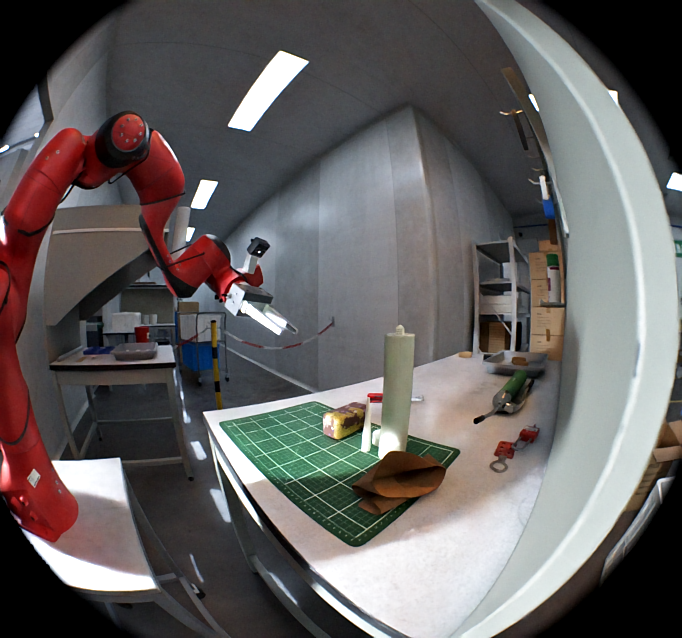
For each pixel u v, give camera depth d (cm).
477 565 13.2
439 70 125.7
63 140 11.2
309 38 102.6
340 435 48.4
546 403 51.9
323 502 28.8
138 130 21.8
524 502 20.6
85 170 19.8
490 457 35.2
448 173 217.2
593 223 7.4
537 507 14.8
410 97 172.6
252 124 215.8
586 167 5.5
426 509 25.7
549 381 69.7
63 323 85.6
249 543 56.4
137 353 106.3
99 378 84.8
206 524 80.3
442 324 197.3
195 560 54.6
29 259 13.6
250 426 52.9
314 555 18.8
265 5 59.4
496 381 81.4
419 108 187.3
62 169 13.7
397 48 109.3
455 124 201.1
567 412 19.7
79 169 18.3
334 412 51.4
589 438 6.1
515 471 28.6
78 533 8.9
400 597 11.7
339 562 17.7
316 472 36.6
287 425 55.1
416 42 97.9
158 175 34.4
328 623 34.1
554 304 71.5
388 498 27.4
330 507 27.7
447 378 92.7
